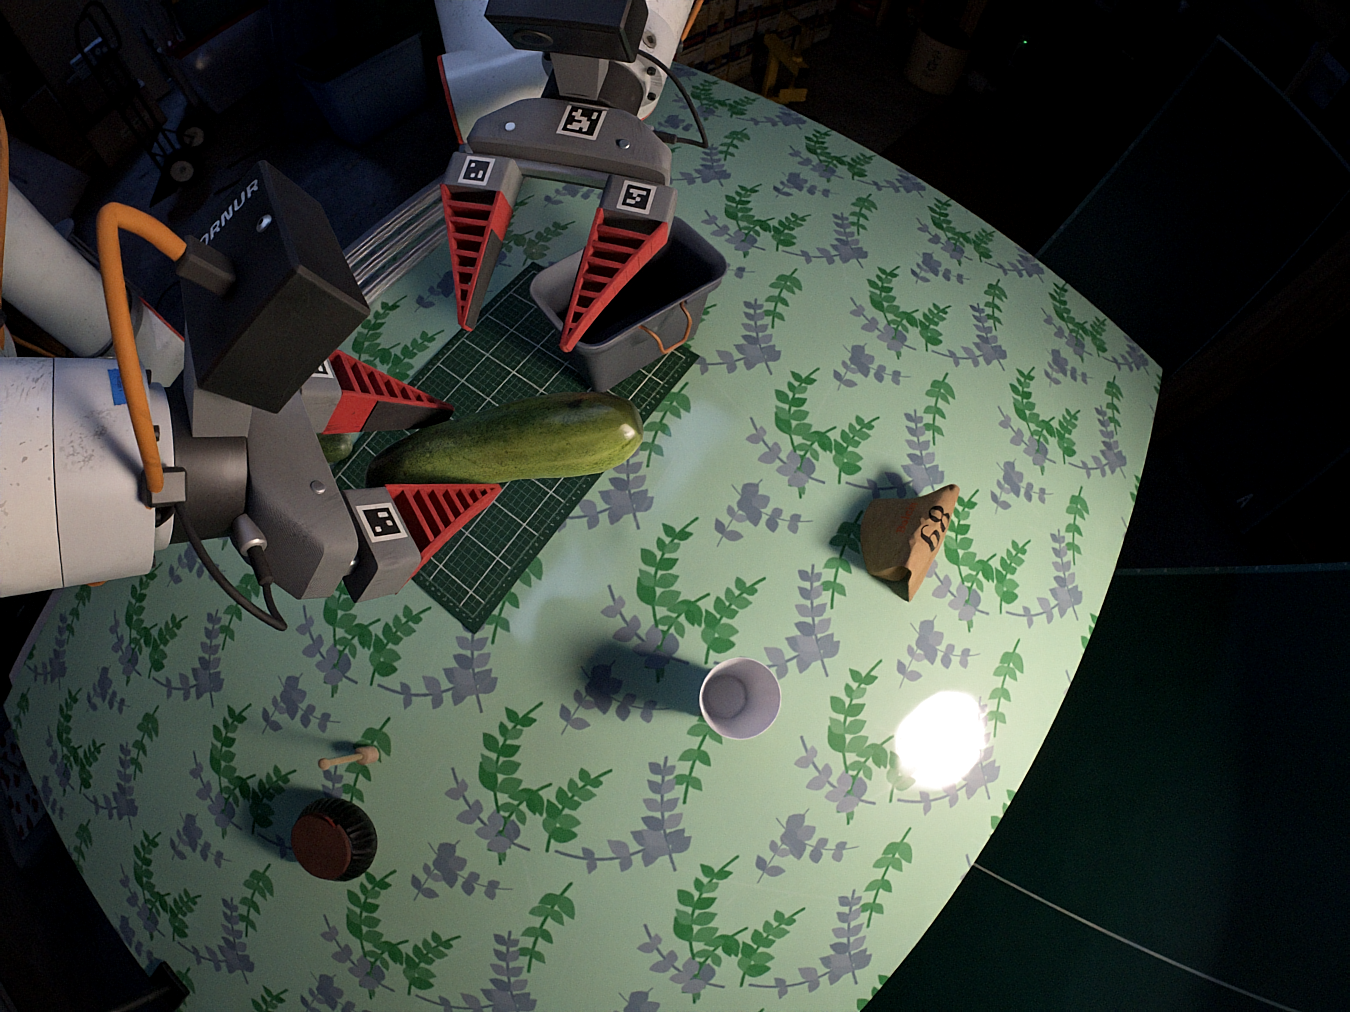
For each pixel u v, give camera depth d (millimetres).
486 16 178
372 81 1843
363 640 582
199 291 119
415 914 479
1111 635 921
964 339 747
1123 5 1554
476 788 534
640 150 261
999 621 608
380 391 263
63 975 808
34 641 537
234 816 496
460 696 567
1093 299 1718
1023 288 796
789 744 561
